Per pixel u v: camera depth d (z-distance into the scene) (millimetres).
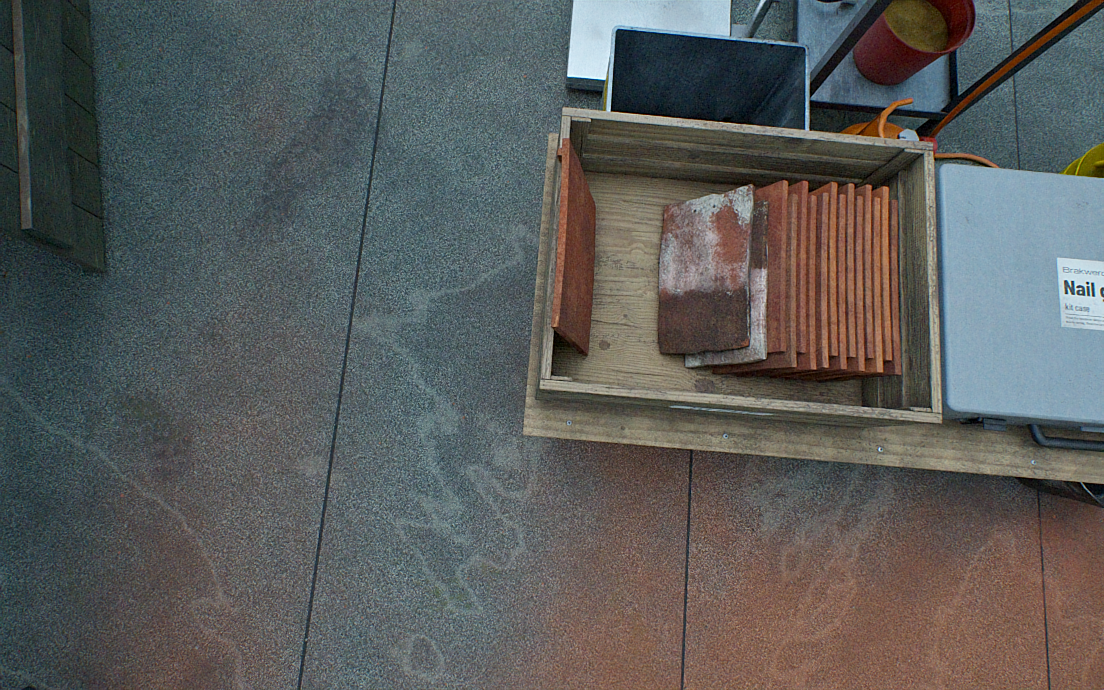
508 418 1682
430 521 1629
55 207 1505
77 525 1599
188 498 1619
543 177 1807
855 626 1617
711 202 1047
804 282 951
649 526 1643
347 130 1812
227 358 1686
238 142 1795
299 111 1818
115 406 1655
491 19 1892
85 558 1586
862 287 944
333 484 1638
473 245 1765
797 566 1639
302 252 1744
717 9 1830
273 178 1779
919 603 1631
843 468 1687
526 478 1656
